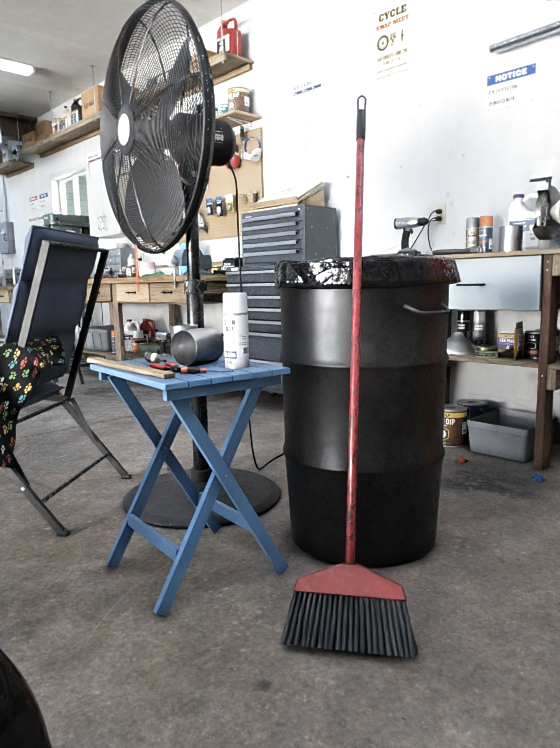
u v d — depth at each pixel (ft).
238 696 3.850
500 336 9.534
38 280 6.172
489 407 10.430
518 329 8.440
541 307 7.983
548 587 5.138
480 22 9.742
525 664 4.117
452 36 10.122
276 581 5.329
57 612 4.887
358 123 5.215
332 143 12.302
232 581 5.343
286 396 5.831
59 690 3.939
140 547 6.074
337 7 11.804
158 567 5.635
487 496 7.323
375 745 3.422
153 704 3.791
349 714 3.671
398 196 11.285
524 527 6.389
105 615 4.829
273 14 13.087
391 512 5.421
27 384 6.304
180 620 4.736
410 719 3.620
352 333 4.793
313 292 5.252
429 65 10.498
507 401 10.173
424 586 5.193
